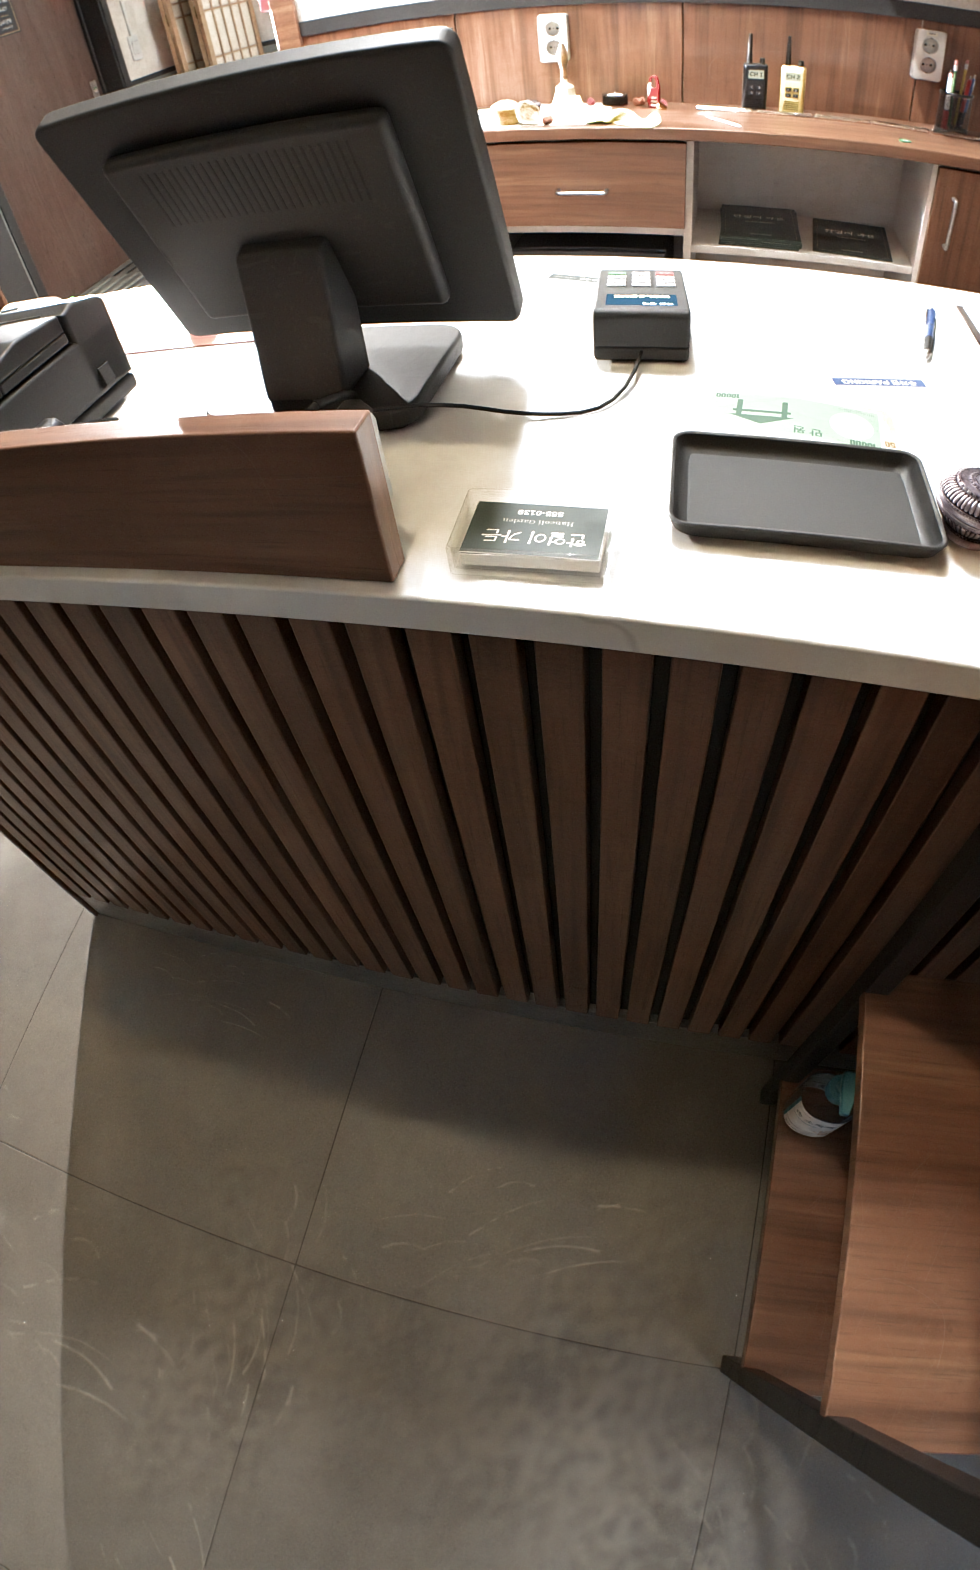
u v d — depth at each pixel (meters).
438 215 0.516
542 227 1.650
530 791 0.672
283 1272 1.036
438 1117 1.164
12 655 0.697
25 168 2.469
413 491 0.563
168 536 0.511
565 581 0.488
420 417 0.628
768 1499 0.789
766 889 0.715
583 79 1.575
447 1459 0.866
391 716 0.630
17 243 2.448
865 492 0.514
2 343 0.581
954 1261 0.542
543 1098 1.168
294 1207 1.095
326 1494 0.841
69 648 0.662
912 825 0.580
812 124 1.384
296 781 0.759
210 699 0.675
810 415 0.576
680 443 0.553
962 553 0.475
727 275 0.774
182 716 0.711
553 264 0.825
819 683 0.484
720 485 0.529
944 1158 0.594
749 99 1.457
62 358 0.634
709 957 0.920
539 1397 0.909
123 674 0.676
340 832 0.856
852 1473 0.792
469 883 0.887
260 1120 1.180
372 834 0.825
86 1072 1.243
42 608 0.620
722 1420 0.863
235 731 0.709
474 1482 0.844
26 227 2.581
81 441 0.453
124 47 2.592
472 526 0.507
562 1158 1.110
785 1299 0.829
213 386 0.720
